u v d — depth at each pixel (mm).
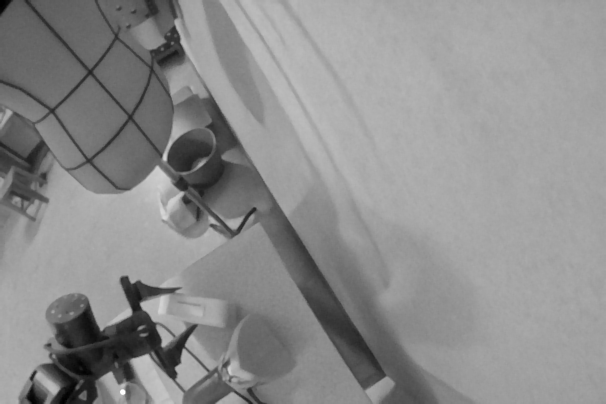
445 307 214
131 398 364
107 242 1212
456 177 123
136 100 254
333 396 385
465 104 88
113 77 205
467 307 177
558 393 95
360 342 1112
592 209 53
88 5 110
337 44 137
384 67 118
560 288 82
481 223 122
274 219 1252
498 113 75
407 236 218
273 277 434
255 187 1295
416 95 112
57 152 207
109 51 185
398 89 121
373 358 1001
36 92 119
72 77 150
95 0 118
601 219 50
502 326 141
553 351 96
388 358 691
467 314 182
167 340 401
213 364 394
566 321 82
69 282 1140
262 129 539
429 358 333
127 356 237
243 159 1339
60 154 210
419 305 273
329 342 408
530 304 107
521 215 92
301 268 1194
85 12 111
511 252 109
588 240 59
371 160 201
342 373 395
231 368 186
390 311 404
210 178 1211
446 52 77
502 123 76
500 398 175
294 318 417
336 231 451
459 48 70
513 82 60
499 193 99
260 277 433
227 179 1307
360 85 149
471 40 63
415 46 89
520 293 113
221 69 570
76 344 168
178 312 342
